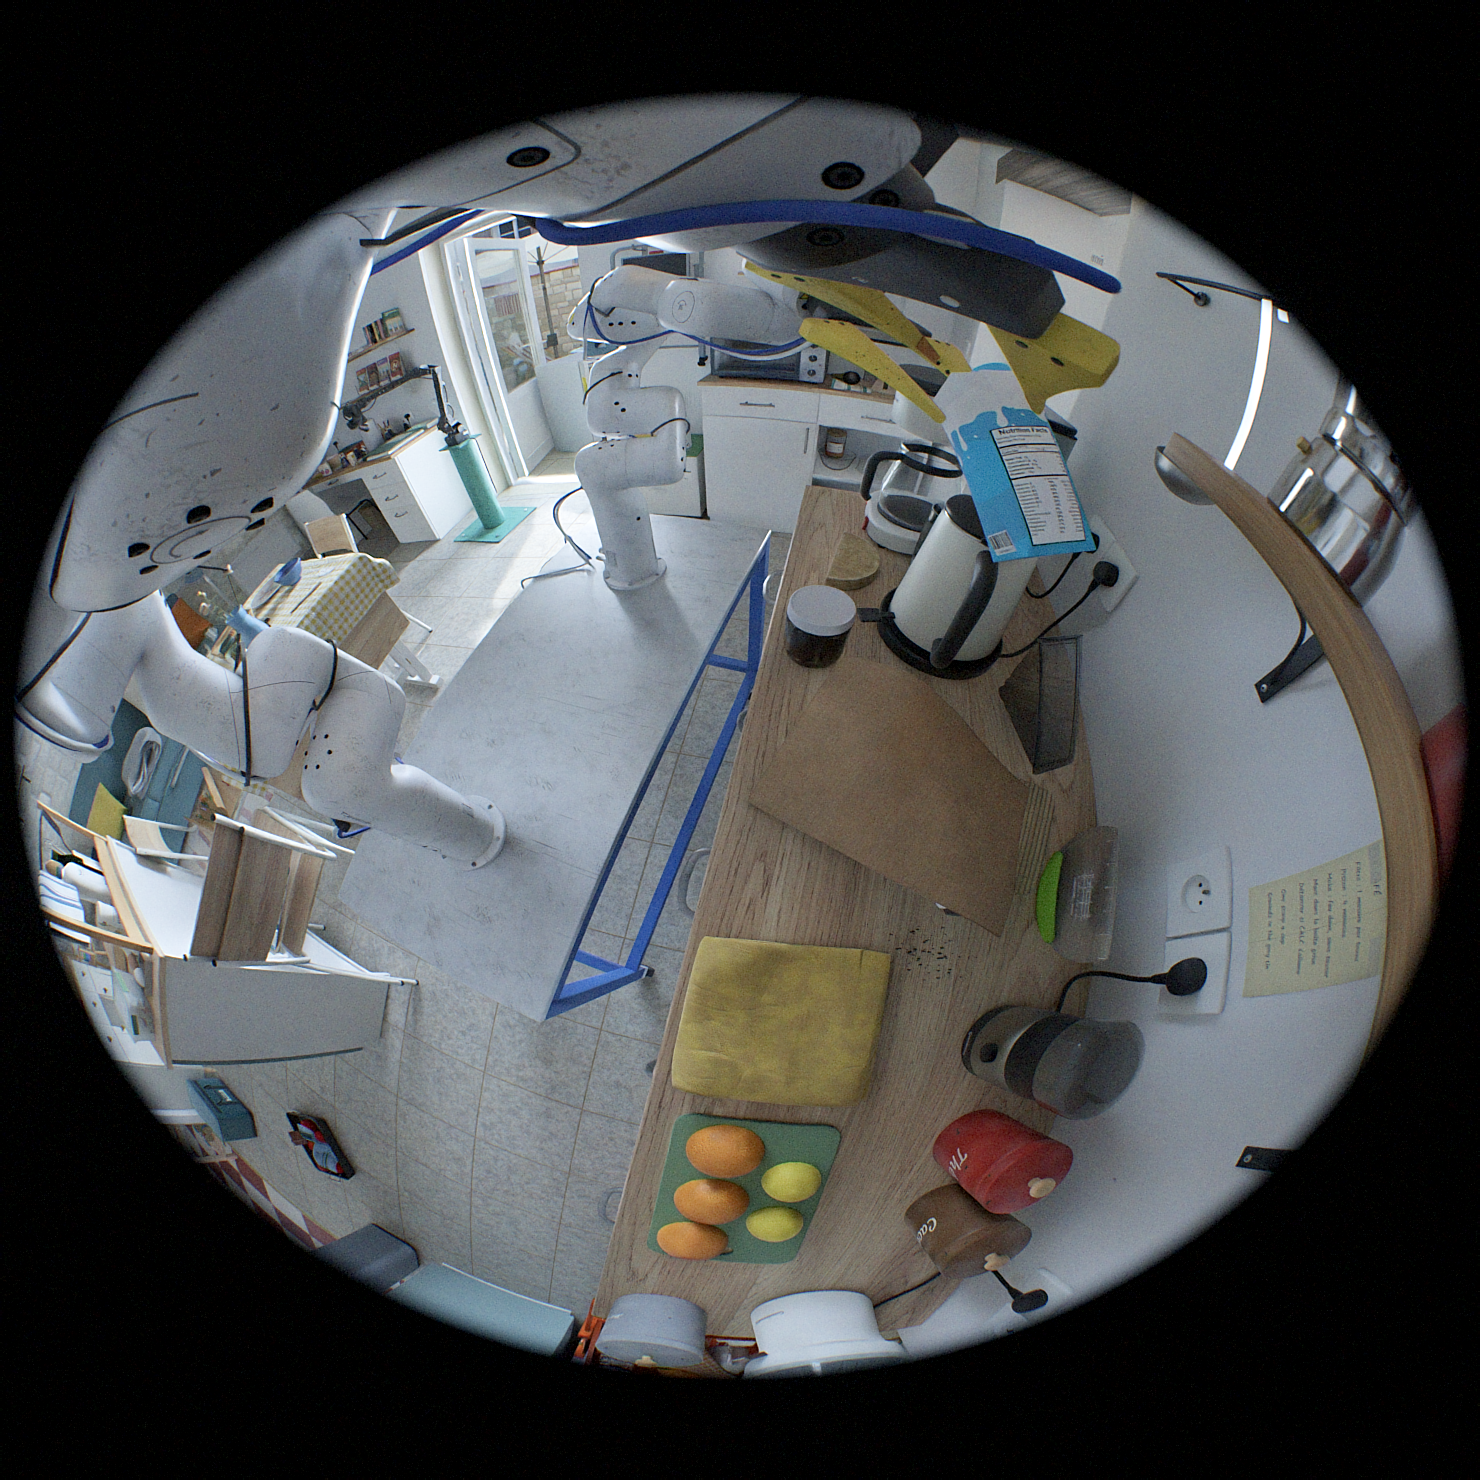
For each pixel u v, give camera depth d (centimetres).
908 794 38.4
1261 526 8.9
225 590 158.4
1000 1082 24.2
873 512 66.6
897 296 97.2
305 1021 61.1
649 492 193.8
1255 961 14.4
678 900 49.2
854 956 36.8
